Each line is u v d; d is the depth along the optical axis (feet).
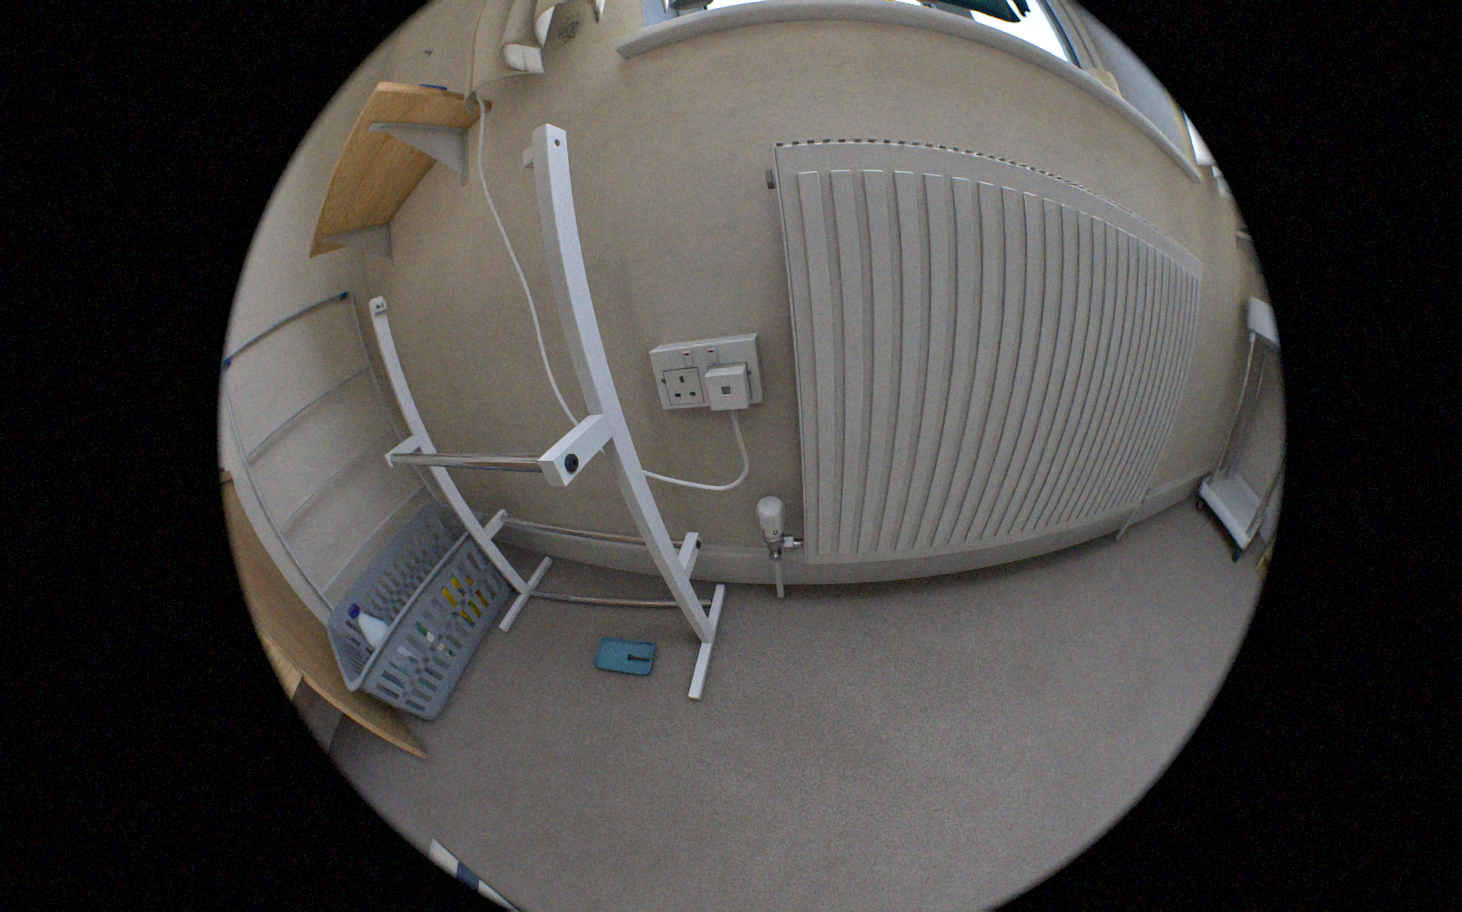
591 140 0.901
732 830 0.649
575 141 0.899
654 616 1.924
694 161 0.956
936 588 1.781
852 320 0.989
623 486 1.046
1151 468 0.969
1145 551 1.118
